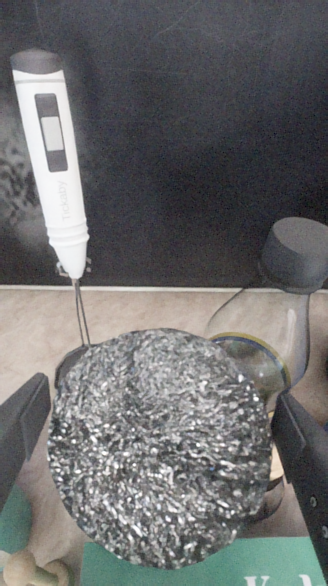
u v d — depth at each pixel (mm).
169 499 100
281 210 326
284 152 284
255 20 218
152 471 104
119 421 115
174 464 108
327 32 224
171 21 216
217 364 119
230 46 227
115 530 102
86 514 105
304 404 303
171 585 128
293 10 215
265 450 109
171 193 307
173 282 391
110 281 384
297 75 242
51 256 353
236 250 361
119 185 298
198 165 288
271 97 252
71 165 187
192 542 100
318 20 219
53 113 169
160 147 275
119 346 128
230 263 374
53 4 206
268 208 324
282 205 322
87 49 224
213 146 277
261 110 258
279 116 262
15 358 316
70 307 367
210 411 108
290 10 215
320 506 86
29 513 216
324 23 221
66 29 216
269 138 274
